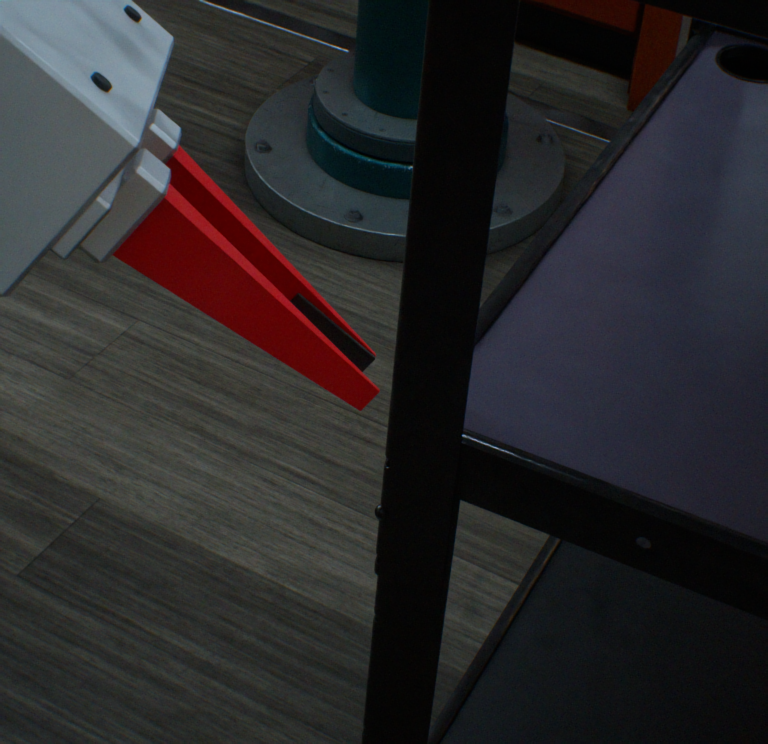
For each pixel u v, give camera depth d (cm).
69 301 230.3
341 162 246.7
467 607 191.8
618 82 286.3
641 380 118.2
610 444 112.8
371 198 246.0
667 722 155.9
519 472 110.0
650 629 164.6
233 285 48.6
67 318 227.4
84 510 199.7
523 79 285.0
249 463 207.8
